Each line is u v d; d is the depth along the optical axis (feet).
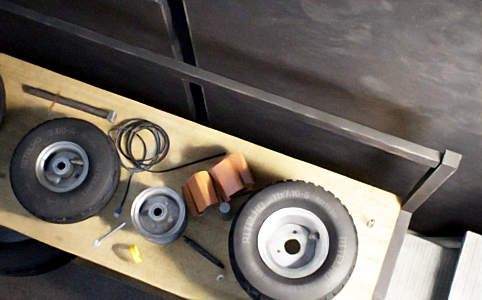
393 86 4.206
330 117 4.137
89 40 4.340
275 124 5.675
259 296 4.523
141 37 4.996
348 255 4.506
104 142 5.128
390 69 4.014
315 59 4.261
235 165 5.065
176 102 6.119
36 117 5.465
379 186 6.188
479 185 5.228
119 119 5.449
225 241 5.137
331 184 5.260
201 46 4.738
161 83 5.788
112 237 5.159
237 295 5.014
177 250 5.122
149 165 5.292
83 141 5.137
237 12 4.065
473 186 5.296
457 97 4.026
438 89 4.022
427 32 3.490
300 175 5.286
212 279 5.052
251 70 4.803
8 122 5.456
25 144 5.127
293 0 3.692
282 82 4.796
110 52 4.402
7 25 5.881
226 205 4.919
